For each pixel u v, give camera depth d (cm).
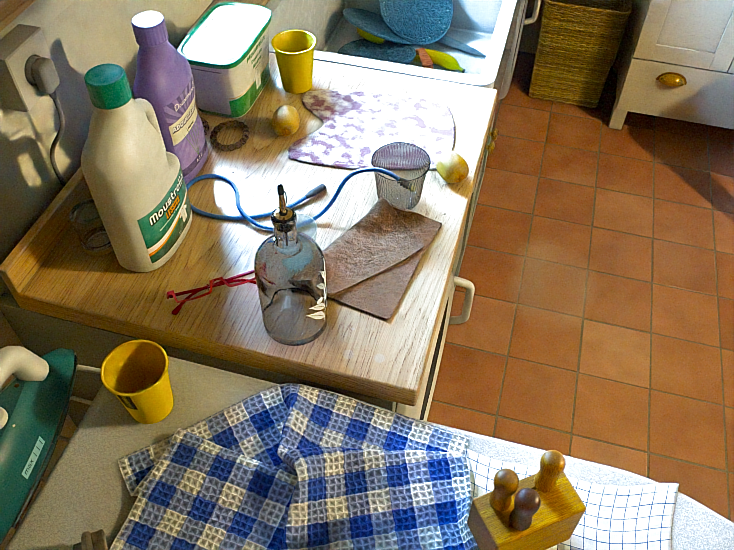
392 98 127.2
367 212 108.7
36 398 85.9
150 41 95.4
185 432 85.9
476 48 187.5
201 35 119.0
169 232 99.4
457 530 79.0
